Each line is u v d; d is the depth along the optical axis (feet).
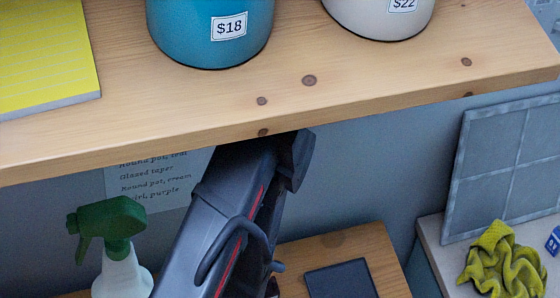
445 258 3.840
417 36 2.007
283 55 1.898
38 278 3.263
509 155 3.719
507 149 3.690
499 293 3.602
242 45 1.805
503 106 3.509
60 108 1.705
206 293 1.911
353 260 3.580
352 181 3.554
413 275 4.166
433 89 1.901
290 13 2.004
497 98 3.488
